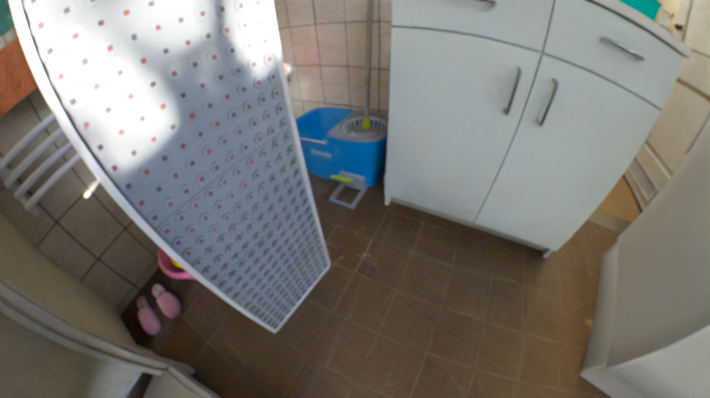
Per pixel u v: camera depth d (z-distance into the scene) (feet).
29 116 0.640
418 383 1.626
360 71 3.022
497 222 2.318
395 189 2.729
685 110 1.325
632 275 1.353
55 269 1.047
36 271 0.740
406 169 2.441
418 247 2.610
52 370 0.527
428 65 1.572
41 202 0.933
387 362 1.779
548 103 1.212
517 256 2.405
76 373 0.727
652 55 0.543
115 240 1.815
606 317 1.466
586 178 1.447
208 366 1.701
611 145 1.146
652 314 0.839
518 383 1.470
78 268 1.382
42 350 0.496
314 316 2.108
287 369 1.748
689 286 0.538
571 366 1.424
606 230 2.488
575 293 1.949
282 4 2.605
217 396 1.252
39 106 0.707
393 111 2.021
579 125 1.236
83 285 1.404
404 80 1.756
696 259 0.540
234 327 2.006
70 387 0.633
